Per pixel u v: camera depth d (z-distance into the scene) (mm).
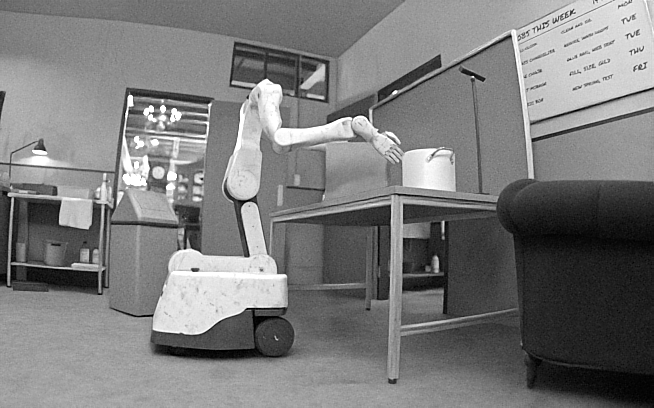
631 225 828
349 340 2032
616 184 884
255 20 4000
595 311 927
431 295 3955
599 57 1735
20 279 3113
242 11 3812
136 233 2333
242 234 1899
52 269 3278
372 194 1548
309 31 4244
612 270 908
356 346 1902
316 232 4534
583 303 958
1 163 3131
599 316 915
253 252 1864
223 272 1723
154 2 3517
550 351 1025
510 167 1913
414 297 3820
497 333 2062
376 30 4035
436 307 3144
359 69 4337
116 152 3686
